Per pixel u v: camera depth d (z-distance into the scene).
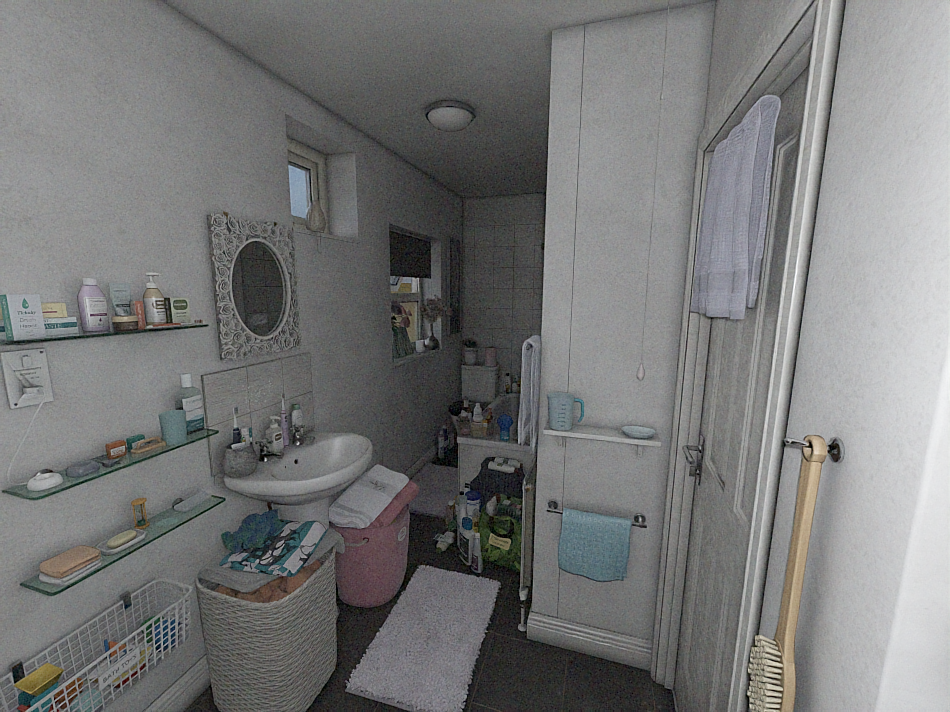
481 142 2.571
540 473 1.722
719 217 0.995
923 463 0.374
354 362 2.474
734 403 1.099
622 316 1.529
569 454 1.671
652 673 1.655
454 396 4.239
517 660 1.735
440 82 1.828
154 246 1.342
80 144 1.140
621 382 1.566
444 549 2.445
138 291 1.303
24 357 1.041
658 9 1.343
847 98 0.530
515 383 4.151
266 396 1.821
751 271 0.886
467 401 3.875
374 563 1.961
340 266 2.291
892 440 0.414
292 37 1.507
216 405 1.584
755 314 0.985
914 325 0.394
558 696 1.583
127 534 1.232
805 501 0.517
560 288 1.582
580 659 1.742
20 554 1.068
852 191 0.507
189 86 1.422
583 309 1.567
